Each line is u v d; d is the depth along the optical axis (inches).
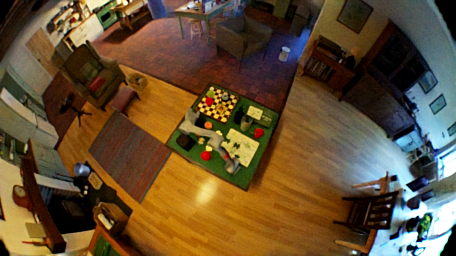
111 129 79.30
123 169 69.94
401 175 66.49
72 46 110.75
